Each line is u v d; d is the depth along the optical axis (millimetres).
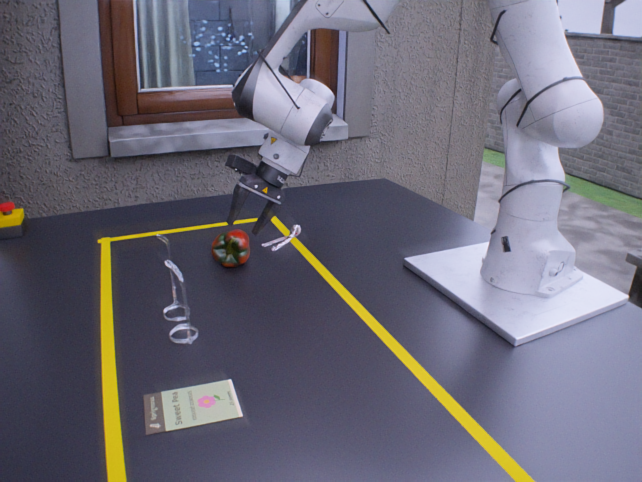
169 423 550
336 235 1135
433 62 1740
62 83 1246
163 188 1488
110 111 1376
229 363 671
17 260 953
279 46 766
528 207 806
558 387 627
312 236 1125
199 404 584
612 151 5012
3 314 753
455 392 622
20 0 1114
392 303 843
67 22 1182
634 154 4758
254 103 797
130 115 1407
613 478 471
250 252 1031
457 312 818
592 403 593
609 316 804
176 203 1328
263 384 631
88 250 1014
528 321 761
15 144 1246
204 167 1522
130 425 545
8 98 1194
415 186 1916
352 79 1616
